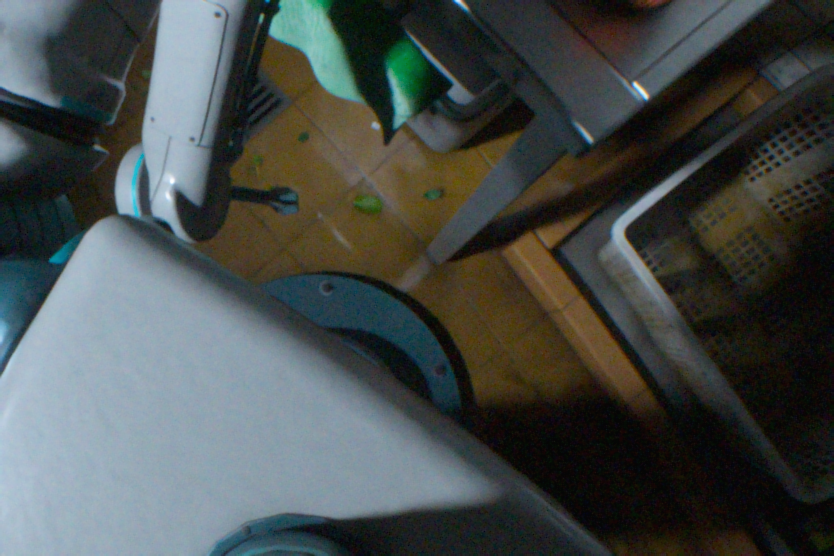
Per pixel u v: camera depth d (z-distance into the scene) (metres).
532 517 0.195
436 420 0.206
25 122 0.264
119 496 0.235
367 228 1.219
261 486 0.220
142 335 0.225
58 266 0.264
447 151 1.094
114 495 0.236
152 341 0.225
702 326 0.992
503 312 1.158
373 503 0.209
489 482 0.198
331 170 1.223
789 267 0.933
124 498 0.235
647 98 0.380
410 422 0.204
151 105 0.455
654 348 1.029
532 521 0.194
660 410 1.003
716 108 0.907
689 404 1.019
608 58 0.386
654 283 0.844
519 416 1.173
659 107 1.003
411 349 1.181
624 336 1.045
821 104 0.844
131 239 0.224
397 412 0.205
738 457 0.999
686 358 0.929
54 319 0.236
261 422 0.217
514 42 0.402
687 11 0.366
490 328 1.170
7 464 0.247
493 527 0.197
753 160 0.895
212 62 0.399
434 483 0.202
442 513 0.202
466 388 1.201
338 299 1.212
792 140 0.826
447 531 0.202
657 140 0.942
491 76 0.617
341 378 0.209
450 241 0.969
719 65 0.933
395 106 0.517
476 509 0.198
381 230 1.211
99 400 0.233
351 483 0.210
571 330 1.058
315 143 1.225
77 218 1.397
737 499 1.008
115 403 0.231
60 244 0.322
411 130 1.162
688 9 0.366
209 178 0.490
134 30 0.274
